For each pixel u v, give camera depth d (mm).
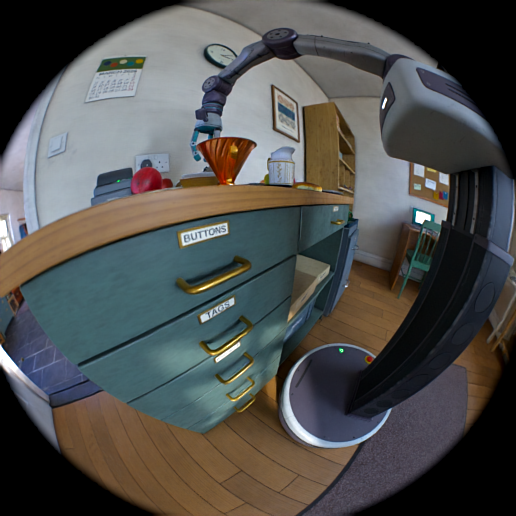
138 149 402
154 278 149
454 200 122
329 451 271
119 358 125
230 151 207
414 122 62
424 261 969
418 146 106
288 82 740
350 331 952
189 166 597
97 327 103
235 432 422
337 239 835
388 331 865
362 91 833
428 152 102
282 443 360
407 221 1351
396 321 931
